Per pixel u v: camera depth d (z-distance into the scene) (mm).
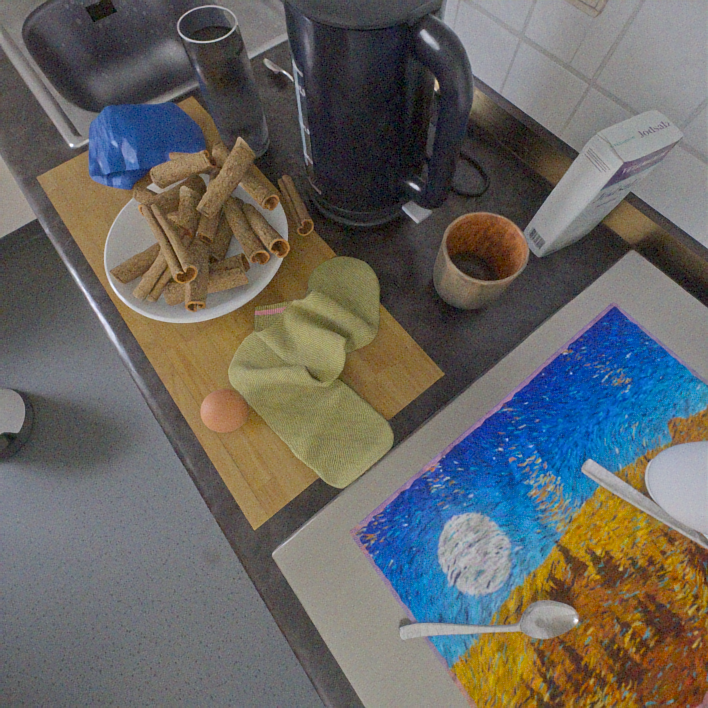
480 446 292
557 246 386
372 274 393
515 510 275
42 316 1337
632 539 267
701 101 290
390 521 275
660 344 317
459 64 225
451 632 246
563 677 241
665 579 258
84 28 631
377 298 383
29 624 1013
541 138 411
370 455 325
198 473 331
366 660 247
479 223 337
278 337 352
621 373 309
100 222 428
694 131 305
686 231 357
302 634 288
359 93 265
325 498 322
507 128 434
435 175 303
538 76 380
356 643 250
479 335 371
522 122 417
